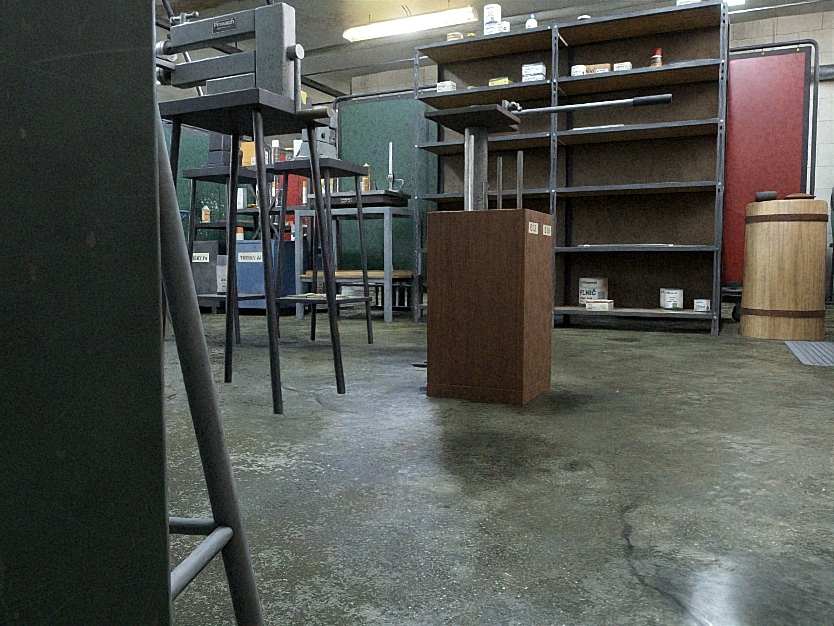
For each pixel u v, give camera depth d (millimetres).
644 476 1256
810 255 3515
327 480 1234
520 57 4547
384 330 4032
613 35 4163
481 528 1009
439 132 4845
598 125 4352
